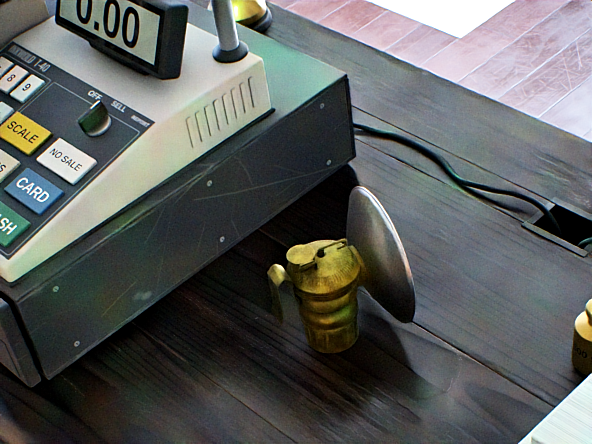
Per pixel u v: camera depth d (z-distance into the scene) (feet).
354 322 3.267
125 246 3.285
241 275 3.576
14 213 3.162
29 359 3.233
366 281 3.176
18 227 3.126
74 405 3.282
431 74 4.203
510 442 2.995
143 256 3.360
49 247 3.145
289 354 3.315
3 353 3.263
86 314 3.306
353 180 3.832
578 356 3.092
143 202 3.302
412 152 3.897
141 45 3.275
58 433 3.216
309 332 3.268
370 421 3.104
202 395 3.247
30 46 3.595
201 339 3.403
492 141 3.883
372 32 9.999
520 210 3.622
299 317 3.415
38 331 3.201
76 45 3.564
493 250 3.510
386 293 3.135
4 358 3.292
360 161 3.898
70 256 3.176
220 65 3.381
